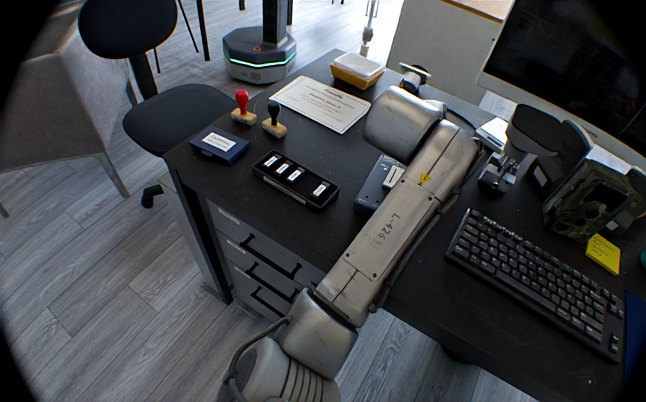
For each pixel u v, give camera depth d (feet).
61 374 2.948
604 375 1.298
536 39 1.746
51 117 3.139
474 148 1.055
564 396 1.232
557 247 1.783
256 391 0.776
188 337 3.454
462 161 1.044
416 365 3.572
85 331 3.295
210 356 3.362
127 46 3.125
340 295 0.973
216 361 3.338
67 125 3.297
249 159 1.922
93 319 3.396
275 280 2.533
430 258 1.624
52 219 4.139
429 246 1.672
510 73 1.973
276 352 0.889
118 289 3.674
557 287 1.544
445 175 1.042
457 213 1.851
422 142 1.095
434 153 1.060
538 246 1.769
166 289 3.770
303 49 8.375
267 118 2.206
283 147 2.031
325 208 1.750
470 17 4.643
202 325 3.562
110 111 3.969
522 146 1.632
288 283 2.415
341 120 2.288
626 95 1.608
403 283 1.512
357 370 3.467
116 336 3.327
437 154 1.058
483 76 2.093
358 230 1.681
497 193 2.012
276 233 1.710
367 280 0.998
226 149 1.873
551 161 1.995
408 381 3.448
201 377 3.212
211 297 3.788
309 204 1.705
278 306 2.976
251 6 10.252
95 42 2.827
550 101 1.937
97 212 4.325
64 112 3.160
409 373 3.506
